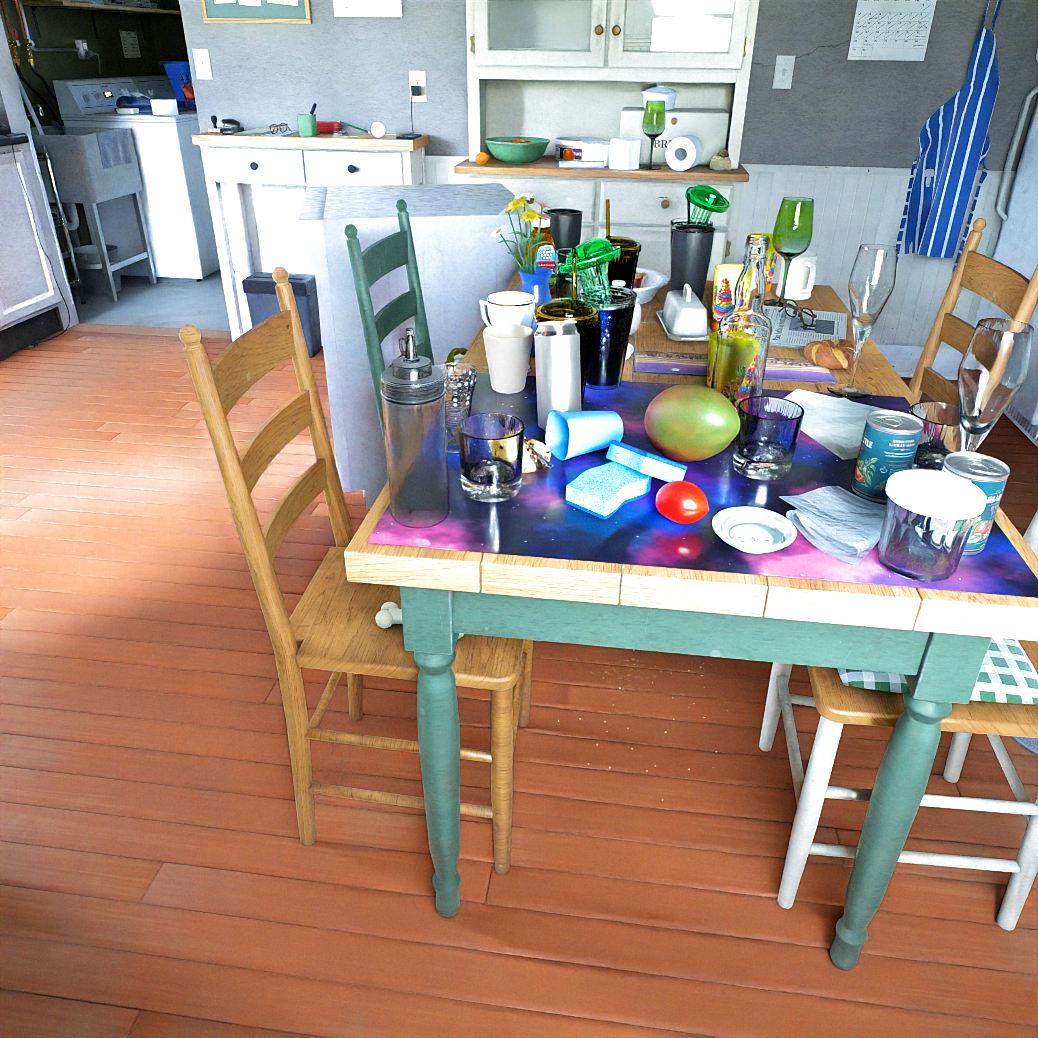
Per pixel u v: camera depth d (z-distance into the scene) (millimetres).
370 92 3475
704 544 975
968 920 1391
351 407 2432
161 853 1490
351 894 1422
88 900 1407
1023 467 2921
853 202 3431
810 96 3266
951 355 3661
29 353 3889
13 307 3772
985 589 899
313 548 2401
